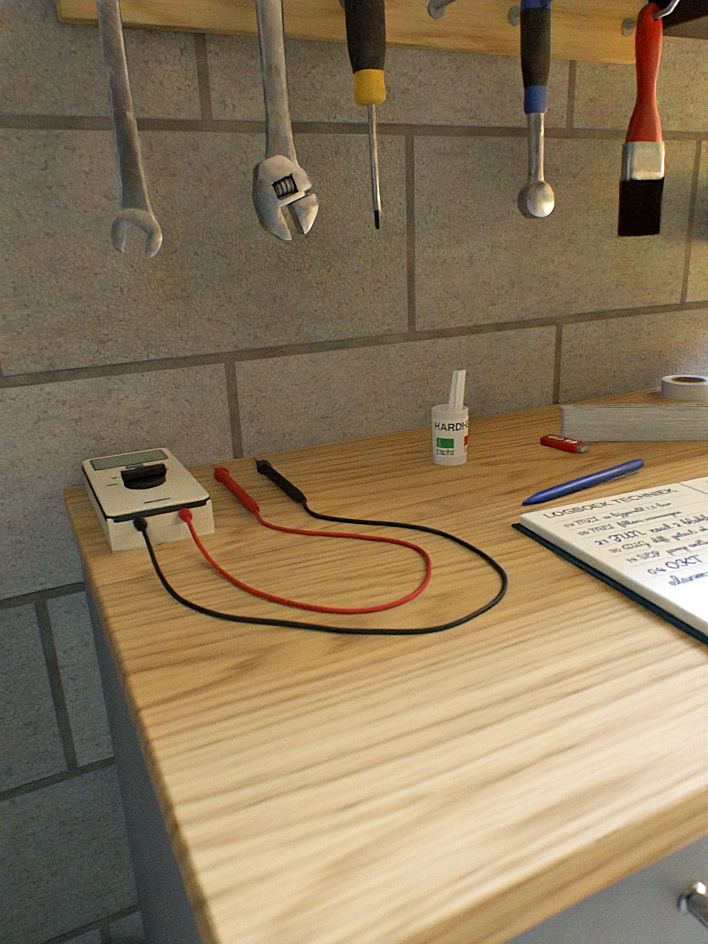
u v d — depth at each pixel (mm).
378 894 245
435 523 548
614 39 766
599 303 876
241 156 651
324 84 665
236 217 663
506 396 853
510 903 251
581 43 750
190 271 658
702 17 741
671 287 921
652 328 925
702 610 393
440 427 668
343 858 260
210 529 544
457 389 656
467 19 690
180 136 624
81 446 657
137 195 568
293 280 702
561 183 807
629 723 323
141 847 589
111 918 807
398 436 778
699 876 352
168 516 527
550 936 311
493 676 360
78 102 585
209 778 301
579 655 375
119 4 535
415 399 799
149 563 500
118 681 497
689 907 347
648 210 790
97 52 581
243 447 726
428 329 782
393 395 785
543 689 349
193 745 320
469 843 264
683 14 757
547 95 769
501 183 774
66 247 609
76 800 749
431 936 237
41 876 755
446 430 666
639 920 339
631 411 718
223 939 232
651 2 788
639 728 320
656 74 755
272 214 615
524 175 783
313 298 716
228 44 621
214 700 351
